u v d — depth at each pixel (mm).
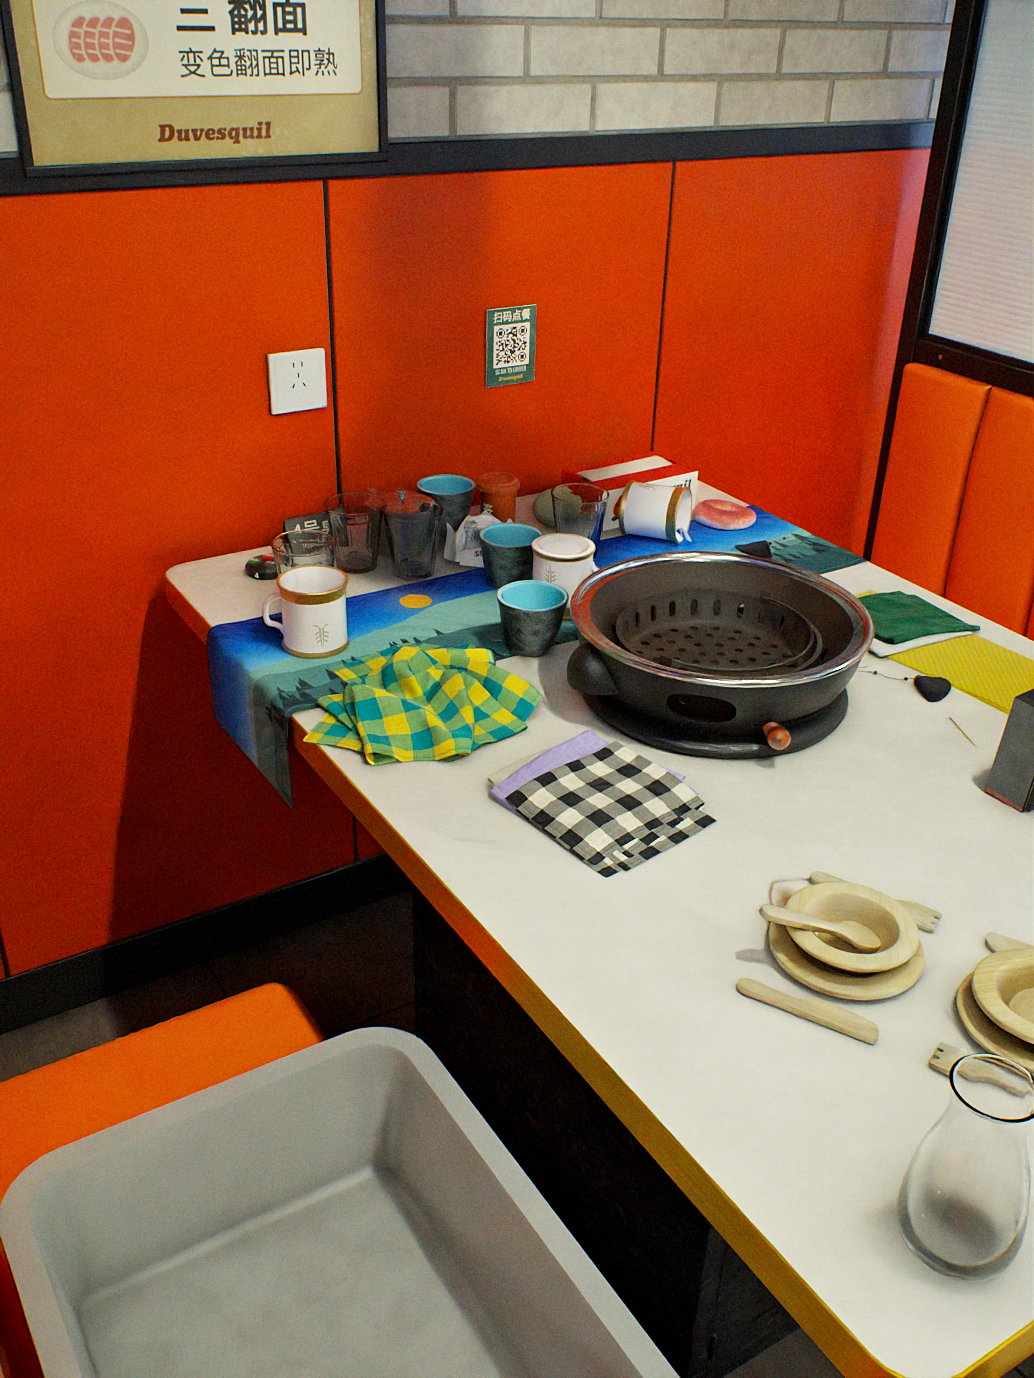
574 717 1464
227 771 2049
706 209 2083
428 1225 1190
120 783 1953
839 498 2559
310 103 1667
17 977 1999
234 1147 1152
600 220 1985
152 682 1909
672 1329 1455
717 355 2228
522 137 1857
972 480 2279
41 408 1654
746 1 1958
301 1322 1106
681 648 1539
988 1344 797
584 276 2013
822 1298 822
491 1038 1702
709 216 2093
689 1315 1403
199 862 2096
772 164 2116
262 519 1892
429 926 1796
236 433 1812
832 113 2138
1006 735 1305
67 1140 1275
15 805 1875
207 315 1718
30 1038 2022
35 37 1469
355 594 1740
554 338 2032
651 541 1932
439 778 1345
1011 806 1324
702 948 1118
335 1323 1106
